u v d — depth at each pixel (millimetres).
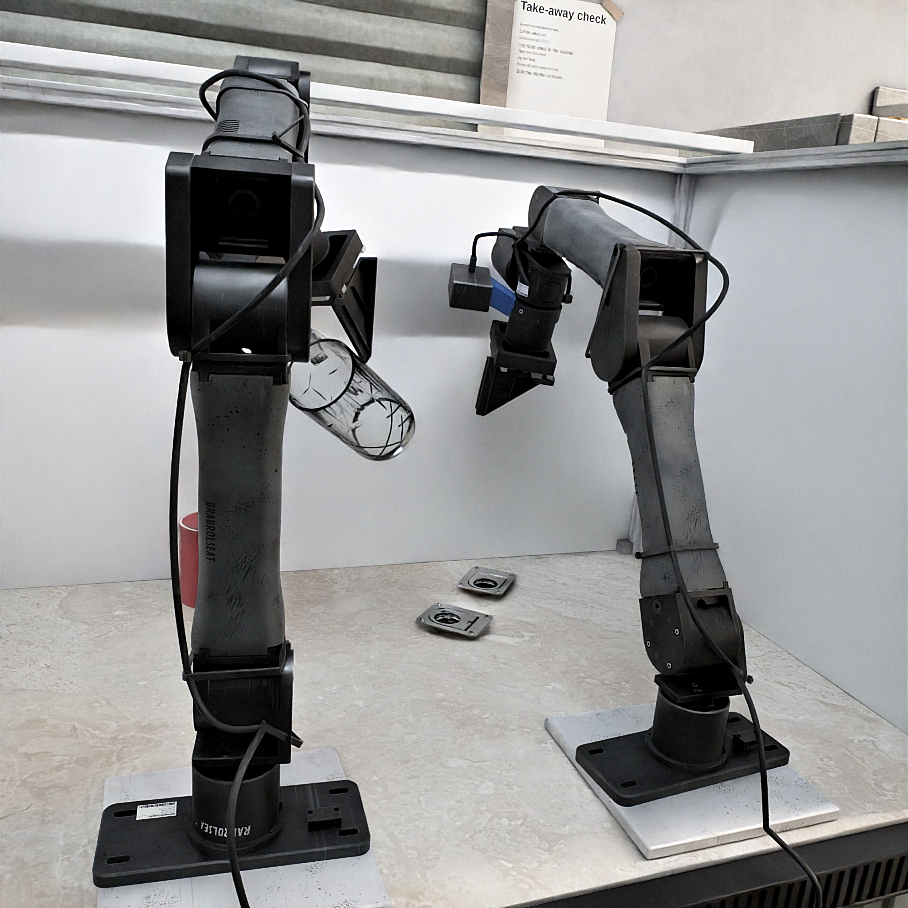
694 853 659
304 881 584
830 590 940
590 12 1556
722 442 1111
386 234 1049
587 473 1241
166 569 1068
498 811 690
